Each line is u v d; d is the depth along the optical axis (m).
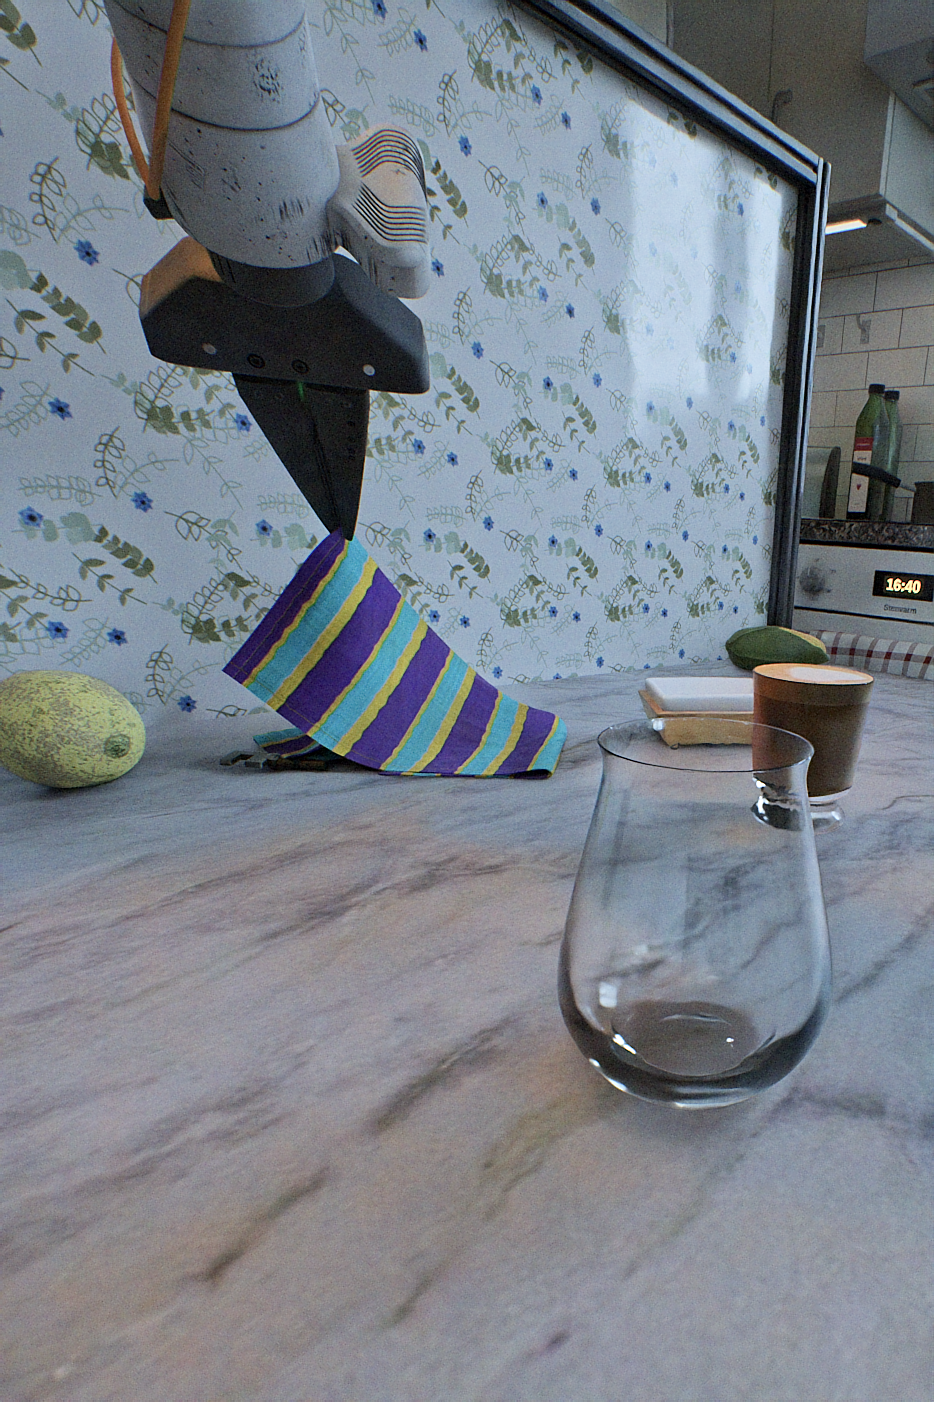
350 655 0.561
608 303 0.847
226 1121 0.235
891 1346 0.182
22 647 0.562
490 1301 0.186
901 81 1.288
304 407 0.450
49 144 0.501
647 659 1.050
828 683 0.448
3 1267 0.186
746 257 0.978
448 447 0.758
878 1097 0.264
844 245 1.626
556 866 0.425
